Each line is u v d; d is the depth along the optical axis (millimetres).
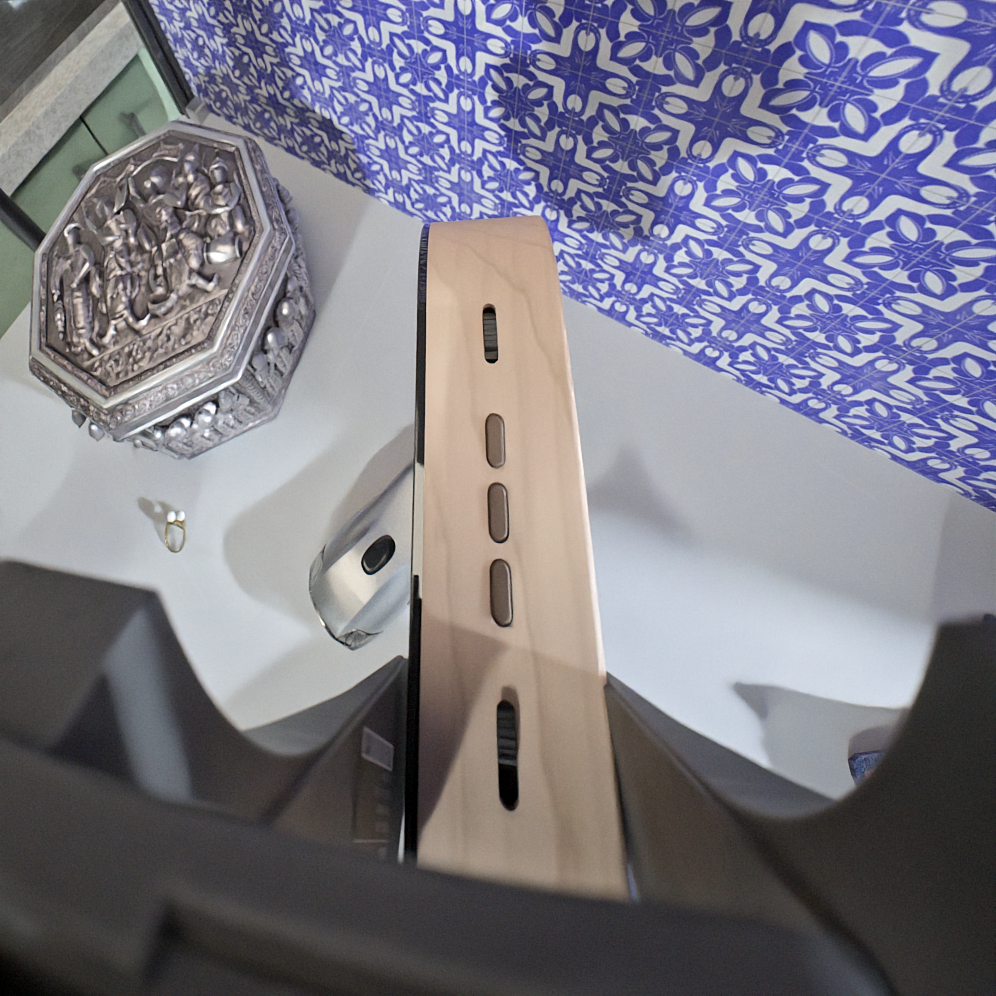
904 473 242
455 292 137
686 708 216
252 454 347
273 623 283
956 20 124
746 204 211
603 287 322
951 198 152
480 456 112
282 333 323
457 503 108
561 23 218
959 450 213
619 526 269
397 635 266
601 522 273
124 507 342
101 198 355
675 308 288
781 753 198
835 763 191
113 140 610
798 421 272
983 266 157
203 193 340
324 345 383
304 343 386
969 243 156
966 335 177
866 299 198
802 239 202
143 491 346
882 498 239
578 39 217
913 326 190
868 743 191
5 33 818
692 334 293
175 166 367
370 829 67
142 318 298
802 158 180
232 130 544
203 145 402
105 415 268
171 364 276
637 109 219
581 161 264
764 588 234
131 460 362
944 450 219
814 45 154
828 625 218
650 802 61
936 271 170
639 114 220
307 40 355
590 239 300
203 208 331
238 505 328
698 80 191
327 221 449
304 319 365
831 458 256
